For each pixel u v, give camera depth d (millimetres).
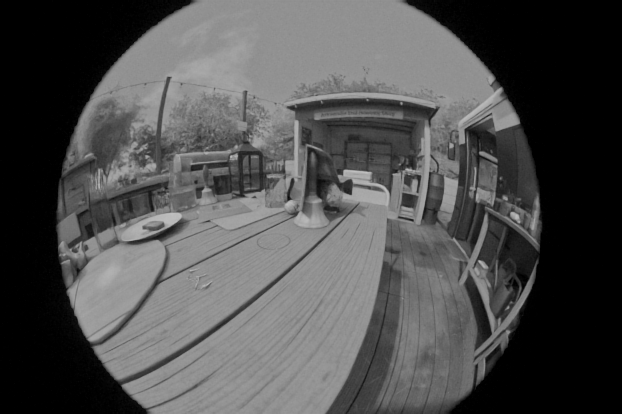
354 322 108
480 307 415
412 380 277
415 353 431
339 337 95
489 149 711
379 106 2023
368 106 2139
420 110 1599
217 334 90
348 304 129
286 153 10010
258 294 145
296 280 165
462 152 1292
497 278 316
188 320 94
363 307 123
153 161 8041
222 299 129
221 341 84
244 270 178
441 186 1996
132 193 773
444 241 1617
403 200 2934
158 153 1246
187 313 101
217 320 104
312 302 134
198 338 82
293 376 64
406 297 871
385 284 1050
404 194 2882
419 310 723
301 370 69
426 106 1409
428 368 292
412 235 1902
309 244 247
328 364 73
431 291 849
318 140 4065
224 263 188
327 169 312
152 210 1321
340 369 67
